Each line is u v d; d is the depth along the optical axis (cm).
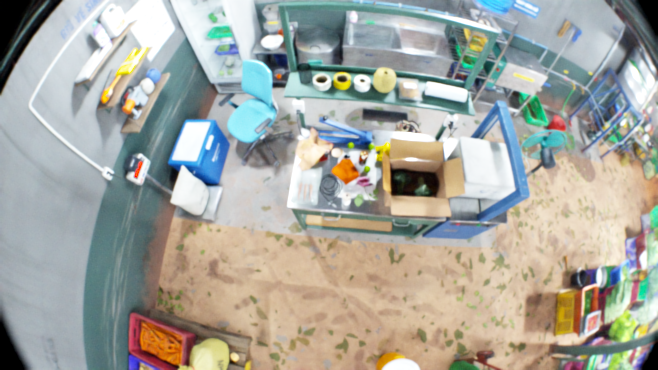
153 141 215.9
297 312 223.1
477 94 273.0
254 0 246.4
